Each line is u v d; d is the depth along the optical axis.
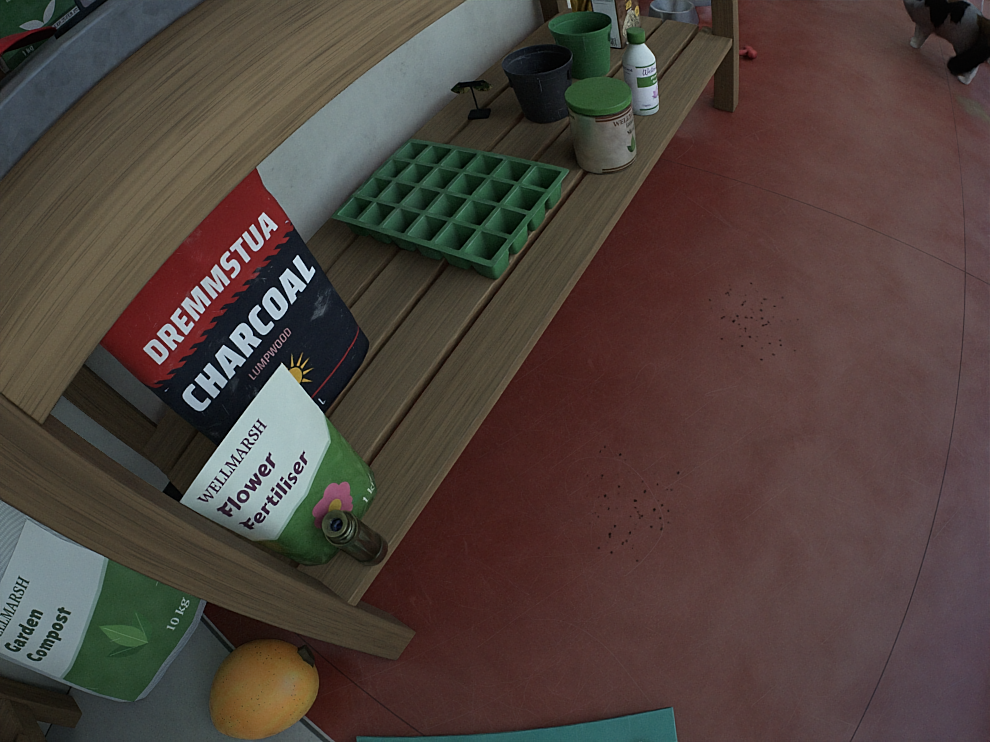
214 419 0.593
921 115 1.115
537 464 0.883
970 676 0.497
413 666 0.752
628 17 1.067
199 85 0.263
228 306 0.556
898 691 0.538
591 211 0.838
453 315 0.790
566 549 0.799
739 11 1.570
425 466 0.676
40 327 0.235
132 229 0.267
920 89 1.178
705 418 0.852
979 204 0.917
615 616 0.729
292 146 0.929
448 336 0.772
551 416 0.921
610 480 0.840
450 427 0.696
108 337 0.455
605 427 0.888
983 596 0.553
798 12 1.523
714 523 0.762
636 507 0.807
